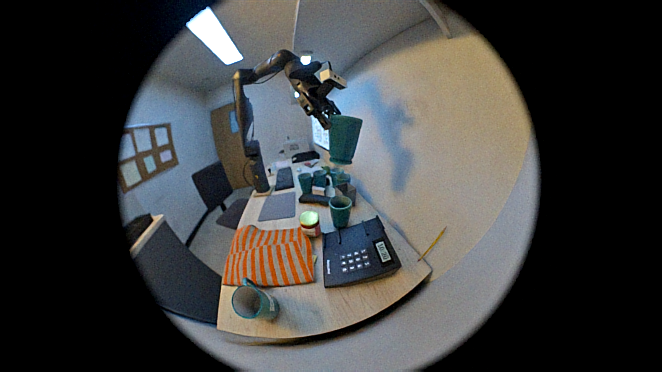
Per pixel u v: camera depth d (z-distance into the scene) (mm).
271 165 1018
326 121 236
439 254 191
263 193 658
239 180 2294
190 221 897
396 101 272
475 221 105
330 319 138
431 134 203
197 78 574
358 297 187
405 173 321
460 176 147
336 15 87
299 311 155
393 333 52
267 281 211
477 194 106
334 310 161
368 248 274
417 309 86
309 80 222
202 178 673
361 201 565
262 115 1930
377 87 320
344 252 290
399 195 362
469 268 57
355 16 85
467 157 123
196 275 240
